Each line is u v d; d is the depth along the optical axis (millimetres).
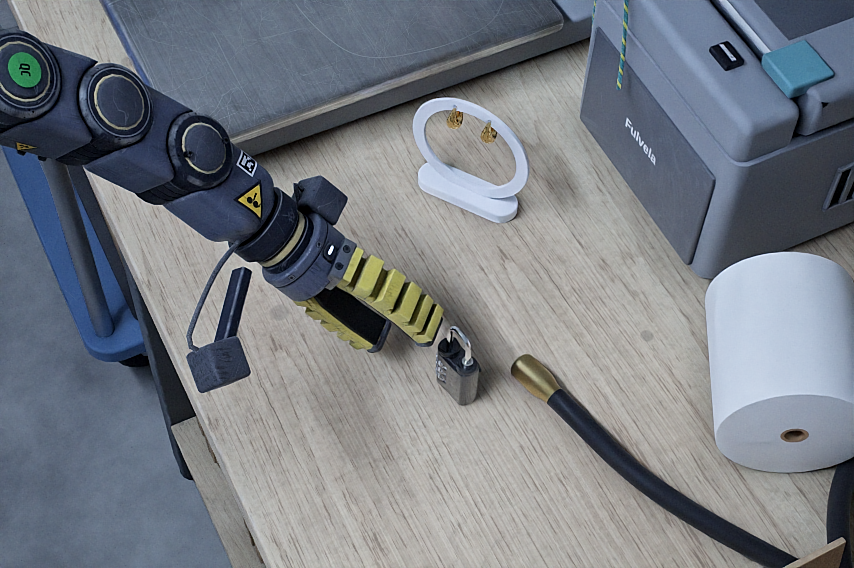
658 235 1009
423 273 985
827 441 865
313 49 1030
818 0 906
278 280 831
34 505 1863
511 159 1047
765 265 882
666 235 987
